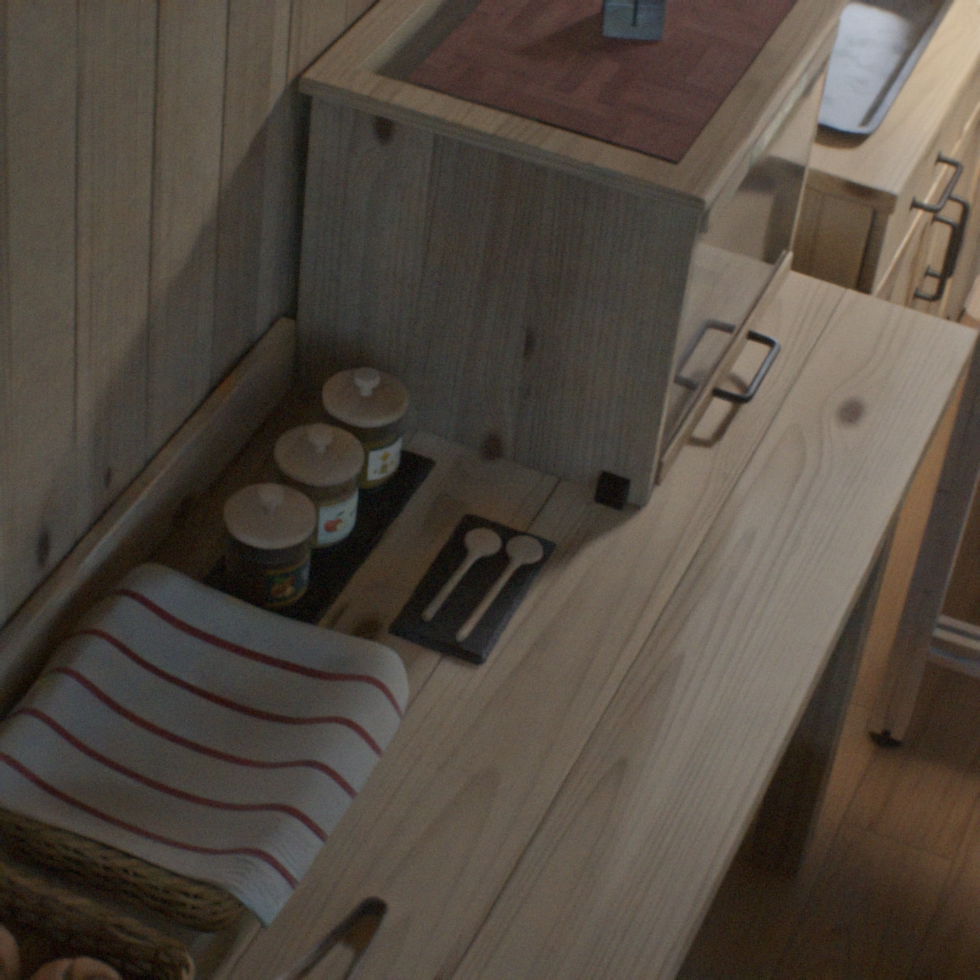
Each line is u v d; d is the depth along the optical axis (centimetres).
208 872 203.5
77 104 202.5
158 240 226.8
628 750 230.3
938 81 322.2
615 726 232.6
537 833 221.1
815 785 324.0
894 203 300.2
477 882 215.9
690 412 262.9
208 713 222.0
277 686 224.6
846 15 332.8
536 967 209.2
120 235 218.7
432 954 209.1
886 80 320.0
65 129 201.8
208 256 239.2
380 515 251.5
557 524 254.4
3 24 186.1
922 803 347.8
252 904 201.9
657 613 245.4
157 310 231.8
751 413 272.3
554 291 246.9
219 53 225.7
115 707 219.8
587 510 256.6
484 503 255.7
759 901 330.6
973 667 341.8
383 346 259.3
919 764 353.8
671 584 249.0
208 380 249.7
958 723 361.1
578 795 225.2
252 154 241.1
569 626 242.6
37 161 199.0
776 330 285.0
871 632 374.7
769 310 288.0
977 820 346.2
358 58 247.4
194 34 219.2
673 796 226.3
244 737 219.9
